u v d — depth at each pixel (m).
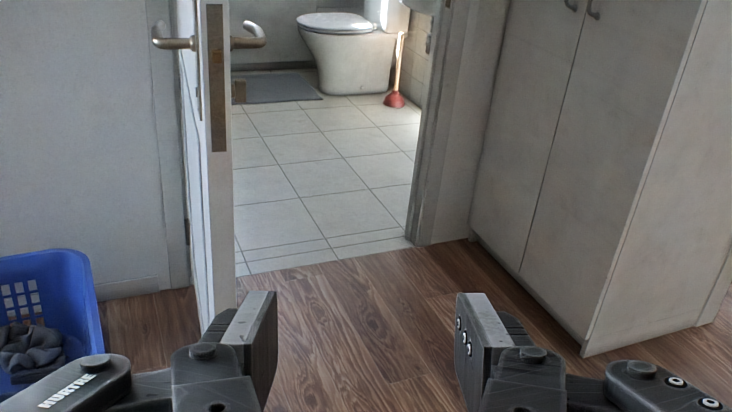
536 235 2.009
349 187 2.757
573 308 1.885
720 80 1.510
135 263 1.938
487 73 2.106
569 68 1.769
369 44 3.625
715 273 1.967
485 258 2.348
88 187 1.757
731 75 1.517
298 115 3.451
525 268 2.087
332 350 1.846
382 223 2.510
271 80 3.915
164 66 1.664
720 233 1.860
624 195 1.638
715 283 1.993
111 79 1.635
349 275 2.182
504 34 2.031
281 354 1.814
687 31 1.397
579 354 1.915
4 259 1.662
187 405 0.087
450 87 2.064
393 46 3.735
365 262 2.260
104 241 1.859
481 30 2.011
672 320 2.007
